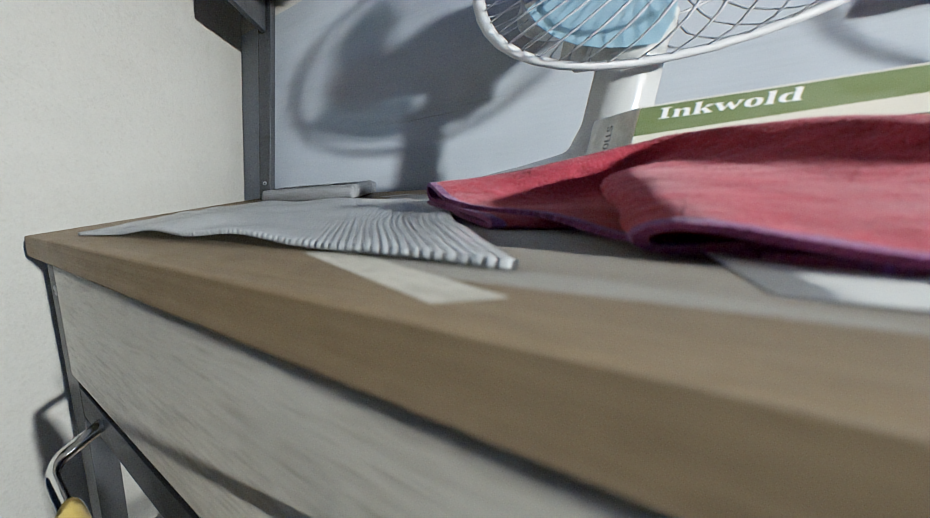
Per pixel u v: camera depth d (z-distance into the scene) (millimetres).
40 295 320
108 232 225
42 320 324
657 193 81
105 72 363
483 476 53
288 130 585
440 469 58
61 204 331
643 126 159
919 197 62
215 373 106
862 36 227
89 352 210
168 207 479
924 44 214
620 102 238
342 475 75
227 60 587
